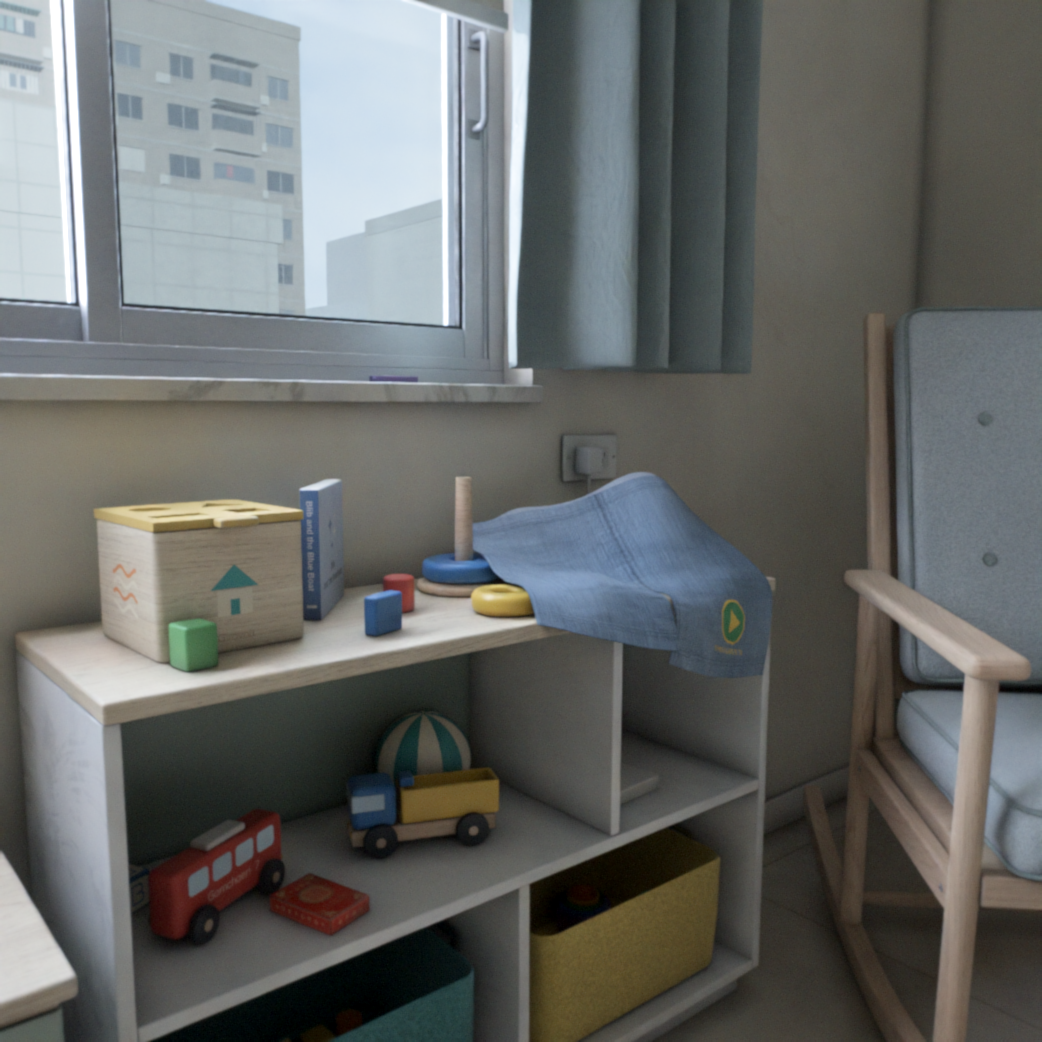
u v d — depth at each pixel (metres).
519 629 1.052
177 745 1.134
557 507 1.362
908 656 1.462
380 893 1.055
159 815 1.128
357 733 1.294
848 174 1.941
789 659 1.975
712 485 1.759
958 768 1.048
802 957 1.526
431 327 1.431
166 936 0.938
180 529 0.889
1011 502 1.456
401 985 1.244
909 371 1.503
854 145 1.945
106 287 1.126
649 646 1.138
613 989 1.256
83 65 1.086
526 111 1.263
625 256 1.291
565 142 1.316
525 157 1.358
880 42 1.969
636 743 1.529
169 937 0.937
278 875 1.055
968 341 1.492
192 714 1.142
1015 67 1.958
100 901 0.824
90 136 1.098
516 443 1.450
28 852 1.058
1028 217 1.961
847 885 1.539
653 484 1.353
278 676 0.870
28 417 1.015
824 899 1.707
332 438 1.249
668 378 1.654
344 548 1.277
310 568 1.064
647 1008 1.304
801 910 1.670
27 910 0.774
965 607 1.443
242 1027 1.189
